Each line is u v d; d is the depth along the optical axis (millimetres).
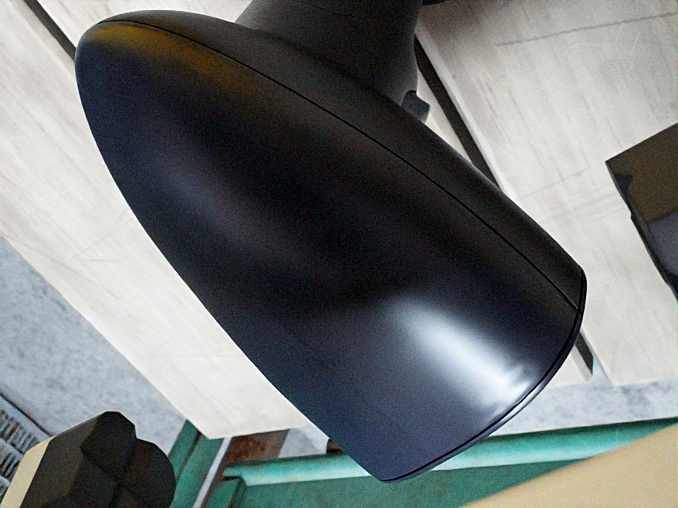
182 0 266
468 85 256
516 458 359
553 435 352
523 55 243
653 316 303
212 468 1827
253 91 118
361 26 153
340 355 122
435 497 371
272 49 125
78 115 317
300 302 120
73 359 1660
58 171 345
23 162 348
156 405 1695
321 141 115
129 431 111
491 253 113
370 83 144
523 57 243
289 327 125
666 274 82
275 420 439
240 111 117
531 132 261
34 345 1667
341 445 142
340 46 145
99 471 102
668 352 314
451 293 112
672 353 313
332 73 126
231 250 122
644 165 79
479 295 112
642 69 235
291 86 119
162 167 122
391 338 116
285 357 130
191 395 447
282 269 119
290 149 115
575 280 119
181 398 452
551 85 247
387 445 131
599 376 1218
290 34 140
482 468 369
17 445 1885
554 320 113
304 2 150
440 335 114
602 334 317
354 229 113
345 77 126
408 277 112
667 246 74
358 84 126
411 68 162
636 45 230
